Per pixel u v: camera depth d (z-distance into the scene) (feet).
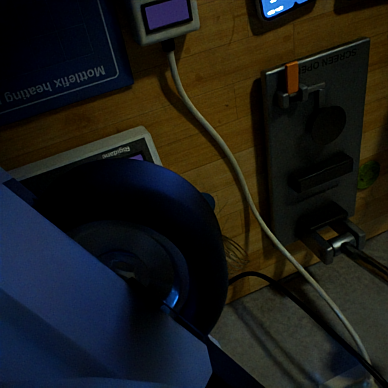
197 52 1.310
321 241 1.717
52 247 0.220
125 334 0.198
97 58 1.189
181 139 1.451
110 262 0.369
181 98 1.345
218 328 1.944
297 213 1.787
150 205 0.326
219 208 1.683
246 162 1.613
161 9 1.118
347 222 1.777
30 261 0.186
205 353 0.268
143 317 0.236
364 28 1.501
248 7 1.298
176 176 0.382
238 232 1.796
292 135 1.553
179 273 0.371
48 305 0.165
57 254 0.218
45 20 1.091
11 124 1.209
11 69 1.120
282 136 1.537
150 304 0.266
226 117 1.474
